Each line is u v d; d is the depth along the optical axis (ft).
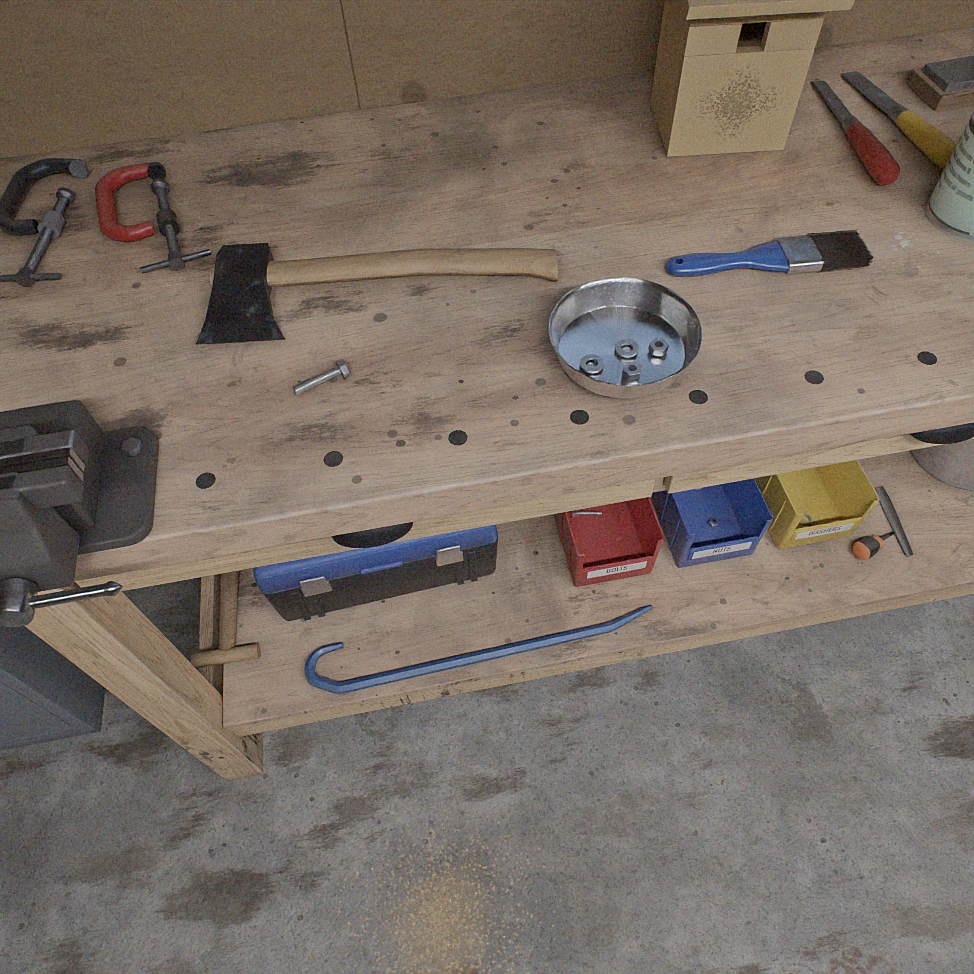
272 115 3.458
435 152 3.284
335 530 2.374
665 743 4.723
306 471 2.349
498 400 2.482
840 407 2.415
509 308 2.723
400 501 2.310
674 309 2.556
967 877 4.253
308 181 3.198
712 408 2.431
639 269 2.815
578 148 3.262
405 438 2.407
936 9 3.631
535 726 4.811
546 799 4.564
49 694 4.339
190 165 3.295
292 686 4.189
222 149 3.355
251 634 4.372
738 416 2.409
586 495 2.829
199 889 4.358
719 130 3.117
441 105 3.492
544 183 3.131
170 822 4.567
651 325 2.595
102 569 2.311
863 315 2.640
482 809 4.545
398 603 4.449
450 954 4.135
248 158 3.309
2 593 1.920
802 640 5.068
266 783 4.674
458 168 3.212
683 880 4.295
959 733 4.694
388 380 2.549
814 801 4.504
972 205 2.738
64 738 4.876
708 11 2.642
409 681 4.181
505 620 4.364
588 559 4.552
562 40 3.426
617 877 4.316
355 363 2.598
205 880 4.383
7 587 1.929
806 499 4.735
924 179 3.056
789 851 4.359
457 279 2.820
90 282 2.885
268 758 4.759
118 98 3.278
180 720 3.770
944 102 3.286
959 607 5.160
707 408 2.432
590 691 4.925
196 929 4.245
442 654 4.262
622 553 4.567
